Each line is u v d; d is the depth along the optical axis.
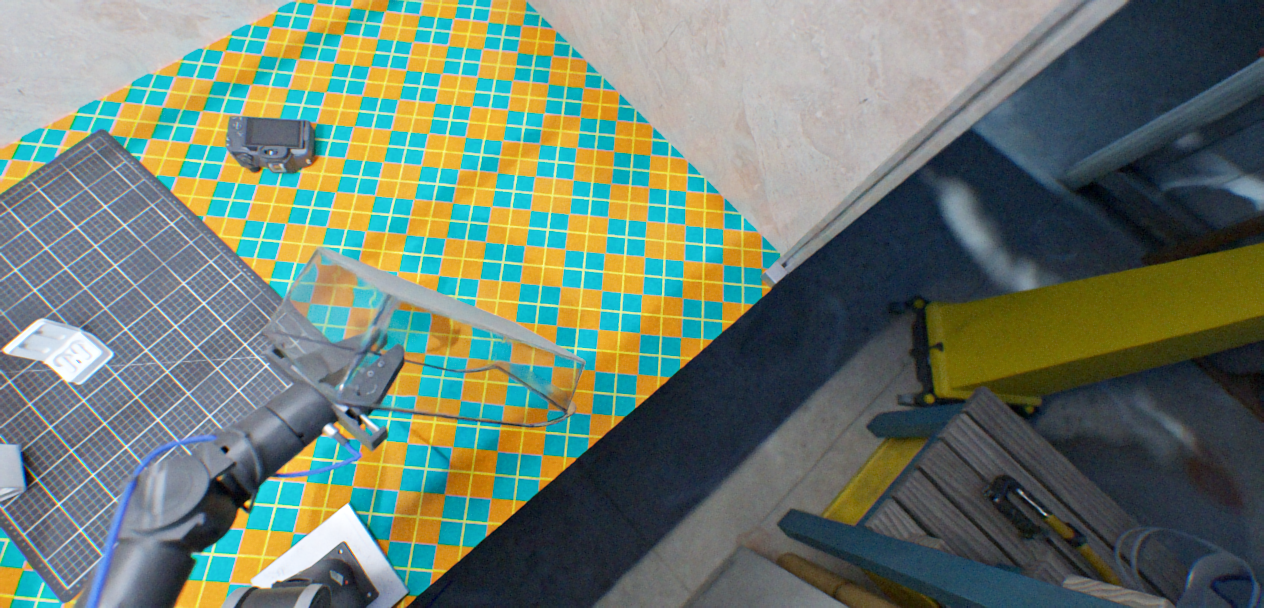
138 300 0.769
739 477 1.549
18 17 0.729
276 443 0.442
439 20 0.959
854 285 1.759
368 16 0.954
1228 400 1.700
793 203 0.737
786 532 1.477
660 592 1.444
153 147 0.850
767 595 1.143
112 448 0.706
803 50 0.557
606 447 1.556
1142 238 1.871
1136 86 2.083
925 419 1.349
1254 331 0.950
